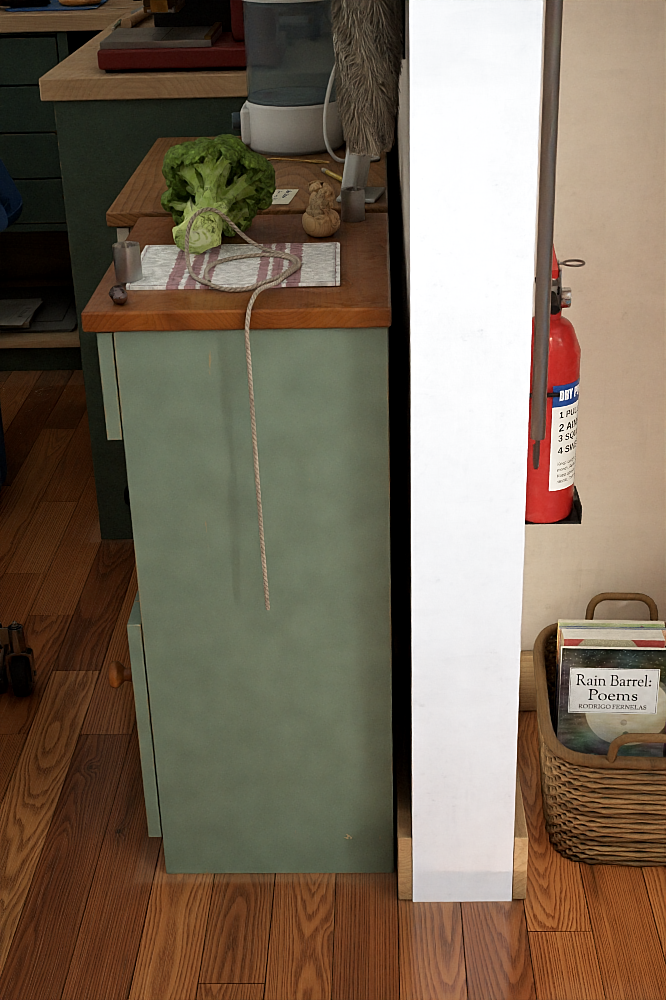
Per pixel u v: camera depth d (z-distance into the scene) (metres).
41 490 3.080
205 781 1.869
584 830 1.901
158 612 1.759
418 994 1.727
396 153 2.629
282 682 1.799
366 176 2.054
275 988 1.742
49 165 3.501
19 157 3.495
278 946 1.807
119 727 2.257
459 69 1.415
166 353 1.612
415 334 1.536
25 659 2.313
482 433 1.584
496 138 1.444
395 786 2.103
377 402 1.632
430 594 1.674
